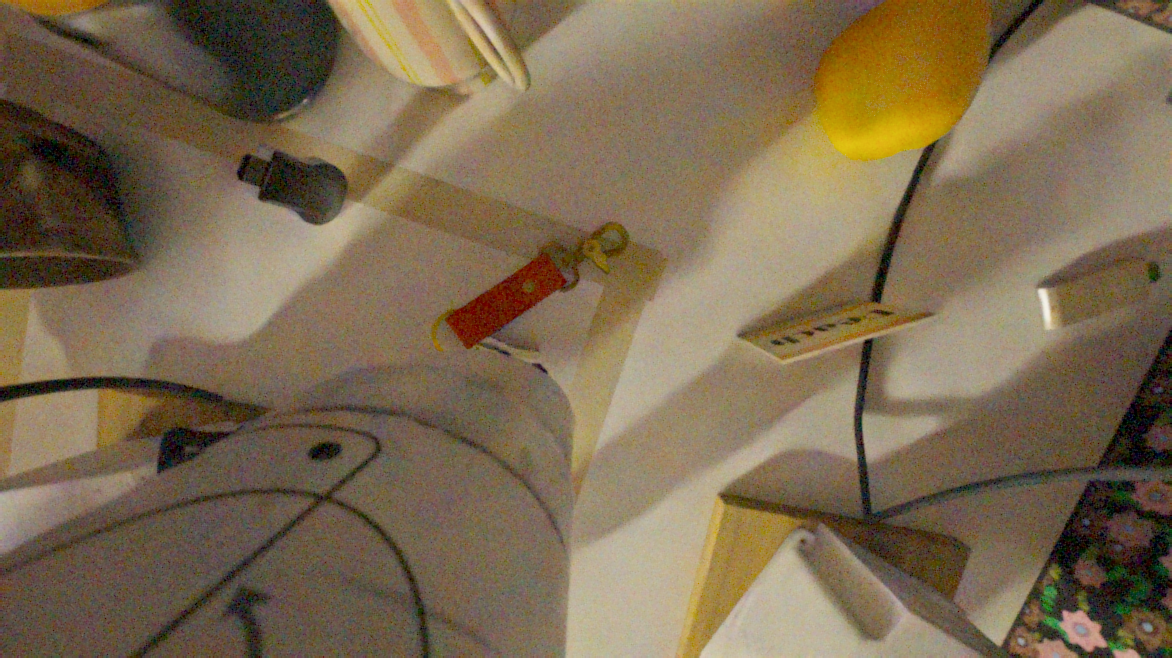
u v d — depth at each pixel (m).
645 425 0.272
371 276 0.257
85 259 0.245
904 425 0.272
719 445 0.274
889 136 0.198
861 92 0.193
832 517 0.273
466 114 0.244
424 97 0.242
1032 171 0.249
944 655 0.194
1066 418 0.272
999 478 0.175
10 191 0.187
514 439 0.076
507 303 0.251
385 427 0.060
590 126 0.245
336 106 0.243
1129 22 0.237
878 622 0.200
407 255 0.255
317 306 0.260
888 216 0.253
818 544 0.257
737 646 0.266
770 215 0.252
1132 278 0.248
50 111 0.243
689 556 0.286
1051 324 0.254
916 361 0.266
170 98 0.242
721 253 0.256
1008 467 0.277
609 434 0.273
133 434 0.256
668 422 0.272
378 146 0.246
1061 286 0.248
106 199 0.221
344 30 0.237
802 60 0.240
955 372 0.267
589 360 0.265
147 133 0.245
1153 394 0.261
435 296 0.259
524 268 0.250
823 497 0.279
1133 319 0.262
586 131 0.245
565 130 0.245
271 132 0.245
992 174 0.249
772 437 0.273
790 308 0.261
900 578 0.246
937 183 0.250
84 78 0.240
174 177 0.249
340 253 0.255
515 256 0.256
